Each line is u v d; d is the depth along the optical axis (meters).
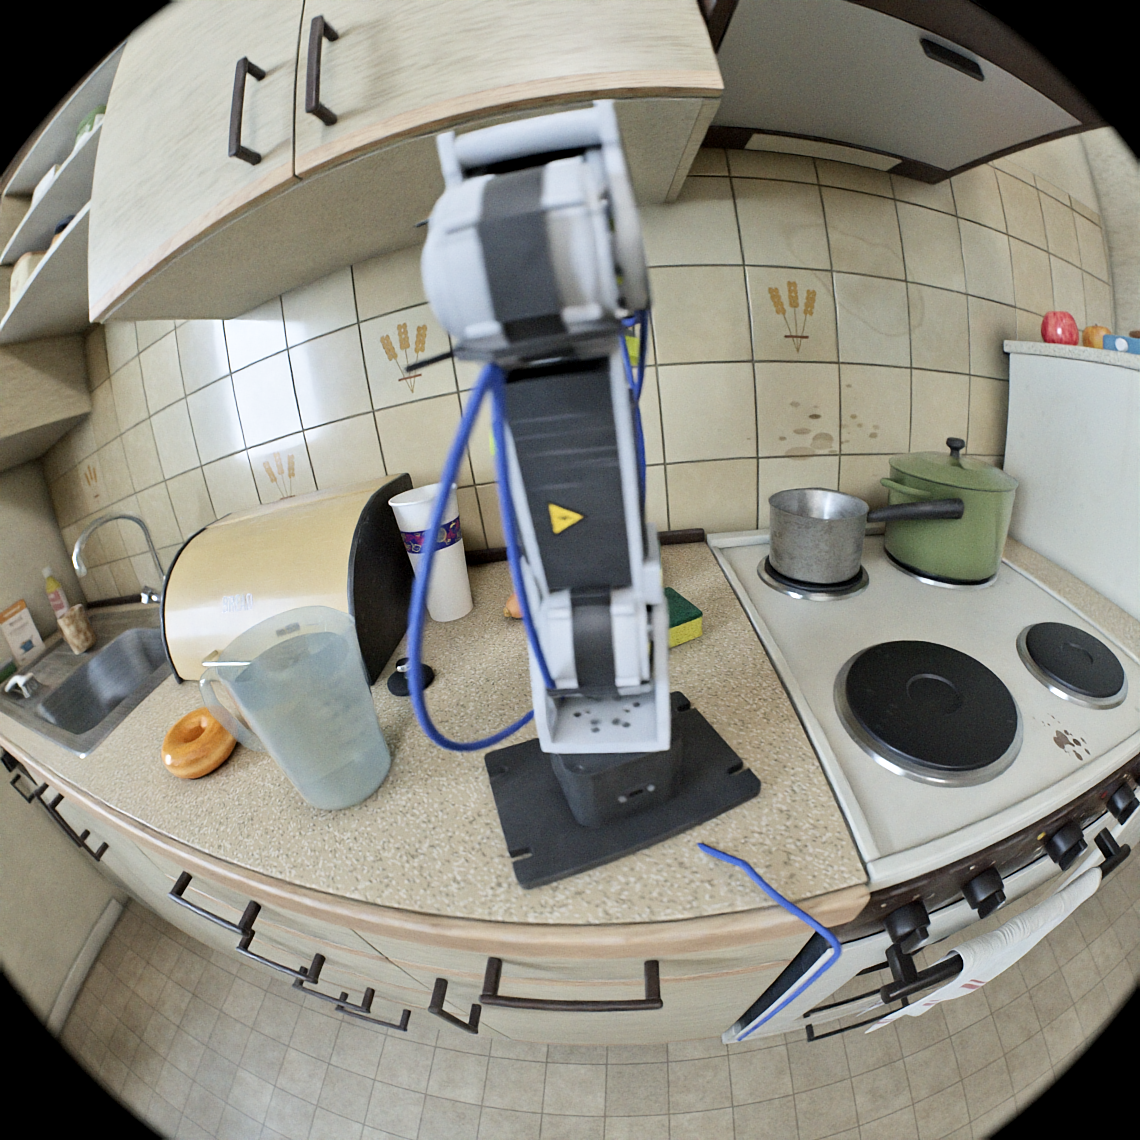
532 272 0.117
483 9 0.181
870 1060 0.402
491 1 0.176
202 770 0.316
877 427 0.621
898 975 0.211
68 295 0.380
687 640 0.469
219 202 0.258
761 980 0.310
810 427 0.634
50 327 0.422
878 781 0.263
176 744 0.320
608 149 0.135
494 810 0.301
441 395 0.649
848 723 0.318
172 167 0.225
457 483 0.706
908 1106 0.259
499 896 0.235
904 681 0.335
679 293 0.566
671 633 0.457
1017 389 0.494
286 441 0.681
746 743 0.329
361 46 0.192
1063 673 0.268
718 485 0.685
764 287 0.549
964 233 0.442
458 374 0.632
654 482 0.690
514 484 0.201
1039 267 0.424
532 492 0.202
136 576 0.833
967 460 0.461
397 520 0.526
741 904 0.208
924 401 0.590
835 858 0.218
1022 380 0.476
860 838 0.222
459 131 0.268
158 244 0.268
